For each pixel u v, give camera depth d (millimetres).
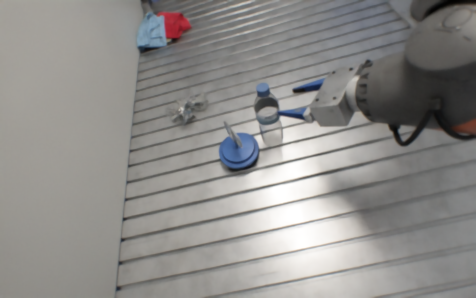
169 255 588
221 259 560
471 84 246
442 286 465
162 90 910
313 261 520
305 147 667
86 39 698
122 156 738
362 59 793
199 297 527
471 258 468
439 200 532
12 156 407
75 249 486
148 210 662
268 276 522
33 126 460
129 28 1024
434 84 268
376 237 530
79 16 692
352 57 807
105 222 592
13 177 400
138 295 554
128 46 971
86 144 593
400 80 310
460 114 269
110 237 596
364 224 538
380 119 359
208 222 624
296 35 923
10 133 413
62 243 460
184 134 777
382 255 500
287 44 906
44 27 549
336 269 504
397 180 574
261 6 1074
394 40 809
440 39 252
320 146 660
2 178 383
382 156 610
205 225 609
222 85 860
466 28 236
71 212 498
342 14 936
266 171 653
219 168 687
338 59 815
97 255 540
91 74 682
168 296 541
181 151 744
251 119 757
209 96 844
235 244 571
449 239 492
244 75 864
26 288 378
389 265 499
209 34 1040
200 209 634
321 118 425
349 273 506
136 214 663
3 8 458
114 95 777
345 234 535
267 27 992
